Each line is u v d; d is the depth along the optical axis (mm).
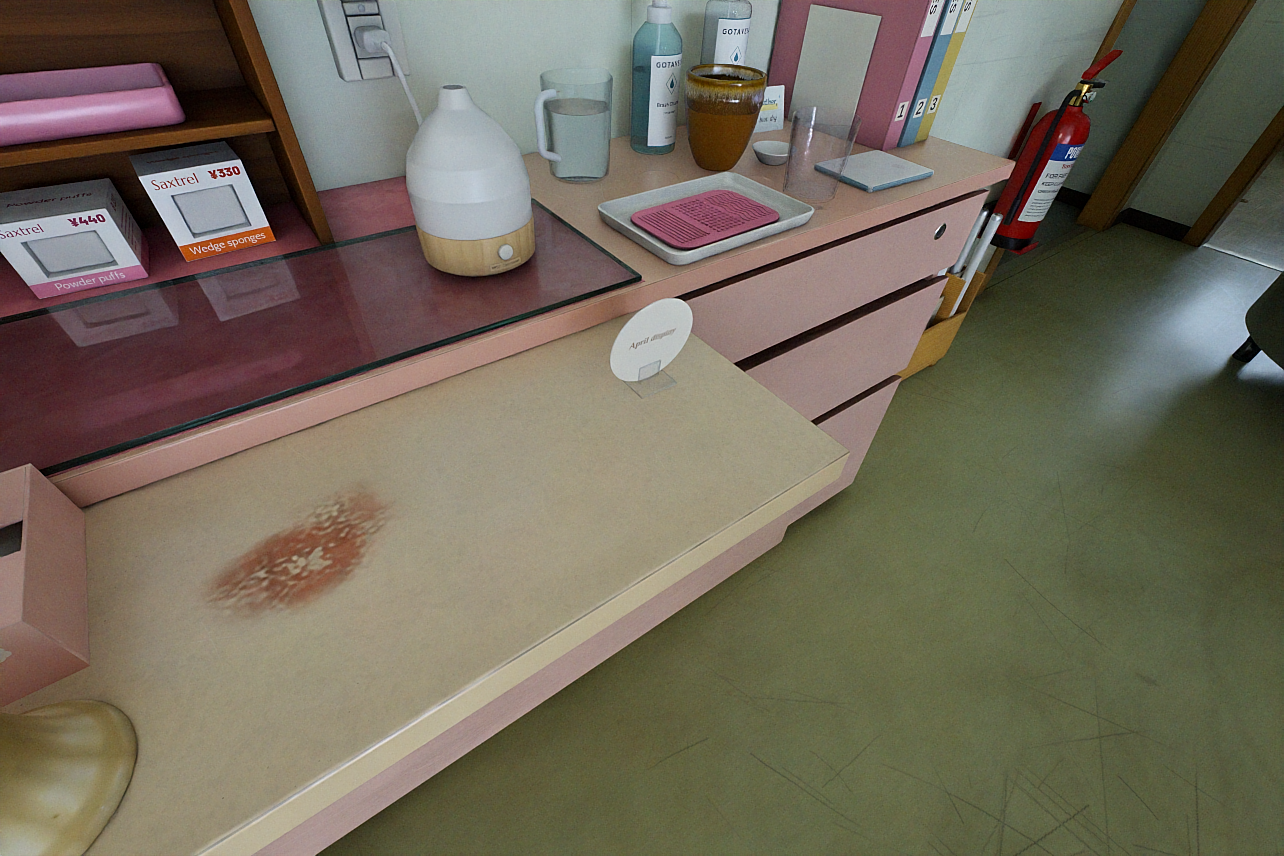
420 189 431
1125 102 2380
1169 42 2210
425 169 421
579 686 972
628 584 306
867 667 1011
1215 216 2283
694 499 350
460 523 332
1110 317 1927
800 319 712
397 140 643
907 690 983
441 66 625
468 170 419
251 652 272
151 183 454
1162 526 1267
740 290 603
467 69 642
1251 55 2055
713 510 344
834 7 762
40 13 431
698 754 900
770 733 926
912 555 1190
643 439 388
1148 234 2447
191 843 217
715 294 582
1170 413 1560
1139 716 963
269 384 379
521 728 920
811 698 969
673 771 881
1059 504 1306
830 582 1136
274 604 291
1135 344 1809
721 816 839
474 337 428
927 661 1022
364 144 626
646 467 369
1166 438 1484
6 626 233
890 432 1469
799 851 811
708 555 343
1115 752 920
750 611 1084
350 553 314
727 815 840
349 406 393
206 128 431
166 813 224
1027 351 1761
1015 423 1509
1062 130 1391
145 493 341
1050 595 1130
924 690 984
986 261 1894
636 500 348
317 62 560
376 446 376
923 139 826
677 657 1014
